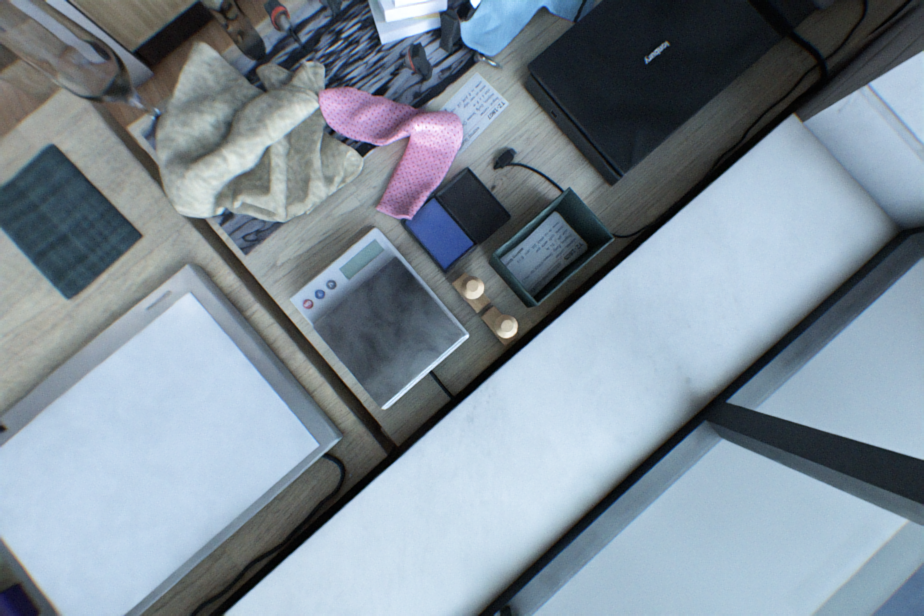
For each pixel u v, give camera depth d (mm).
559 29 399
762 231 335
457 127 364
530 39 398
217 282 380
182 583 364
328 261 382
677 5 365
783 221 335
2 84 1300
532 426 322
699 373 327
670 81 362
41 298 376
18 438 350
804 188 337
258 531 367
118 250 376
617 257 463
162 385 355
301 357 377
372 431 384
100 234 376
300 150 361
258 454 353
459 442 321
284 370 365
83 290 376
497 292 384
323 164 371
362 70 391
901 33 354
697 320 330
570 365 326
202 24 1310
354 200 386
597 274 465
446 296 382
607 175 379
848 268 334
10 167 382
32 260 371
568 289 385
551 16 400
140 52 1249
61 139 385
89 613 343
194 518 349
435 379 361
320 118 373
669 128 360
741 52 364
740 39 364
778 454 248
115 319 376
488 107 393
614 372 326
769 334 330
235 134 327
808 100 420
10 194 375
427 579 314
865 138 312
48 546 345
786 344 320
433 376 362
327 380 382
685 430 319
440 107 393
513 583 316
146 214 382
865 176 331
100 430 352
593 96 361
